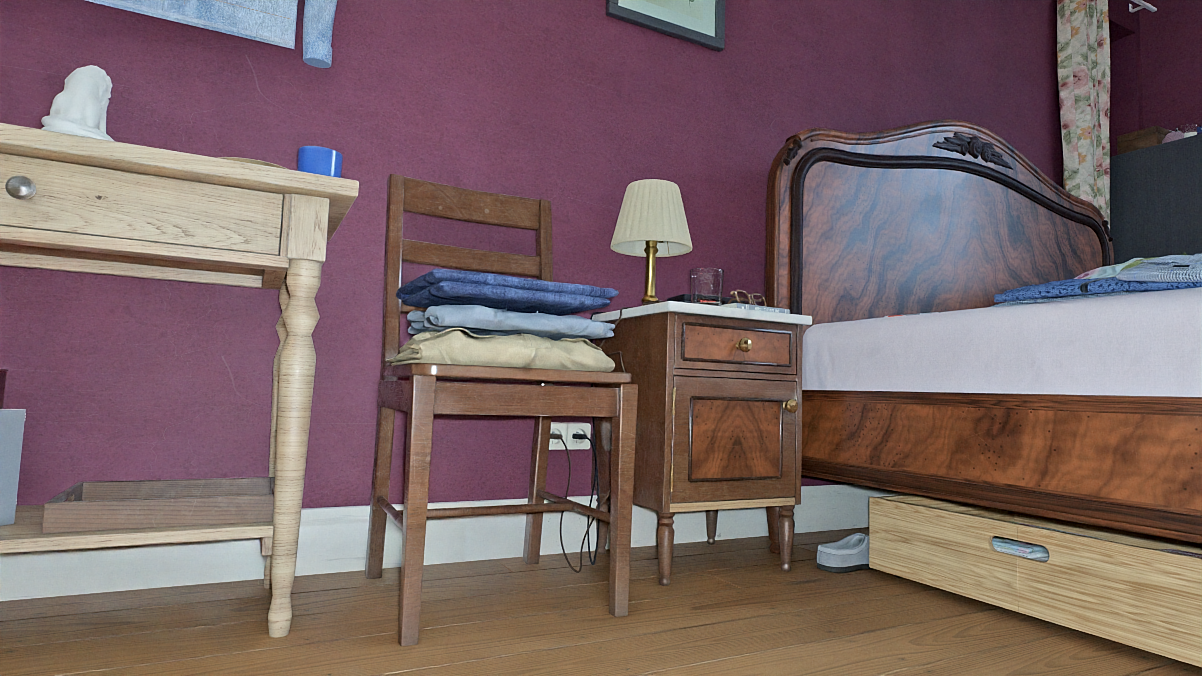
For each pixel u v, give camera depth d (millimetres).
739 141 2133
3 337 1287
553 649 1110
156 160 1032
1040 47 2924
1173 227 2746
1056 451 1223
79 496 1202
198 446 1421
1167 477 1075
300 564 1484
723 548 1883
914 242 2155
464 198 1652
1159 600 1132
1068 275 2538
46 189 1011
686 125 2043
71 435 1325
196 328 1432
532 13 1830
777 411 1650
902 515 1579
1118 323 1185
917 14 2562
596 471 1675
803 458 1771
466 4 1746
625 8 1940
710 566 1681
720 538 1998
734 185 2114
